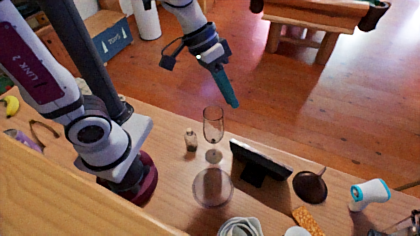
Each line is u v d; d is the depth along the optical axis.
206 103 2.115
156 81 2.364
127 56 2.715
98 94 0.482
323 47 2.325
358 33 2.932
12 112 0.819
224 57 0.388
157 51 2.769
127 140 0.499
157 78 2.399
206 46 0.378
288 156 0.677
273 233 0.532
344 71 2.384
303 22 1.944
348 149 1.716
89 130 0.389
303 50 2.687
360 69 2.400
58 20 0.353
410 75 2.305
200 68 2.497
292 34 2.959
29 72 0.292
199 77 2.387
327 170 0.640
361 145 1.737
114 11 2.686
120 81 2.385
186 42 0.378
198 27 0.367
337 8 1.734
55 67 0.318
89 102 0.405
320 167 0.647
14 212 0.164
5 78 1.230
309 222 0.533
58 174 0.185
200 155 0.690
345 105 2.039
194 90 2.247
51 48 1.938
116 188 0.562
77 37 0.383
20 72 0.287
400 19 3.179
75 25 0.371
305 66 2.465
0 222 0.159
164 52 2.748
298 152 1.715
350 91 2.166
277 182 0.621
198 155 0.690
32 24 1.766
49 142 0.741
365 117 1.932
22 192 0.175
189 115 2.017
